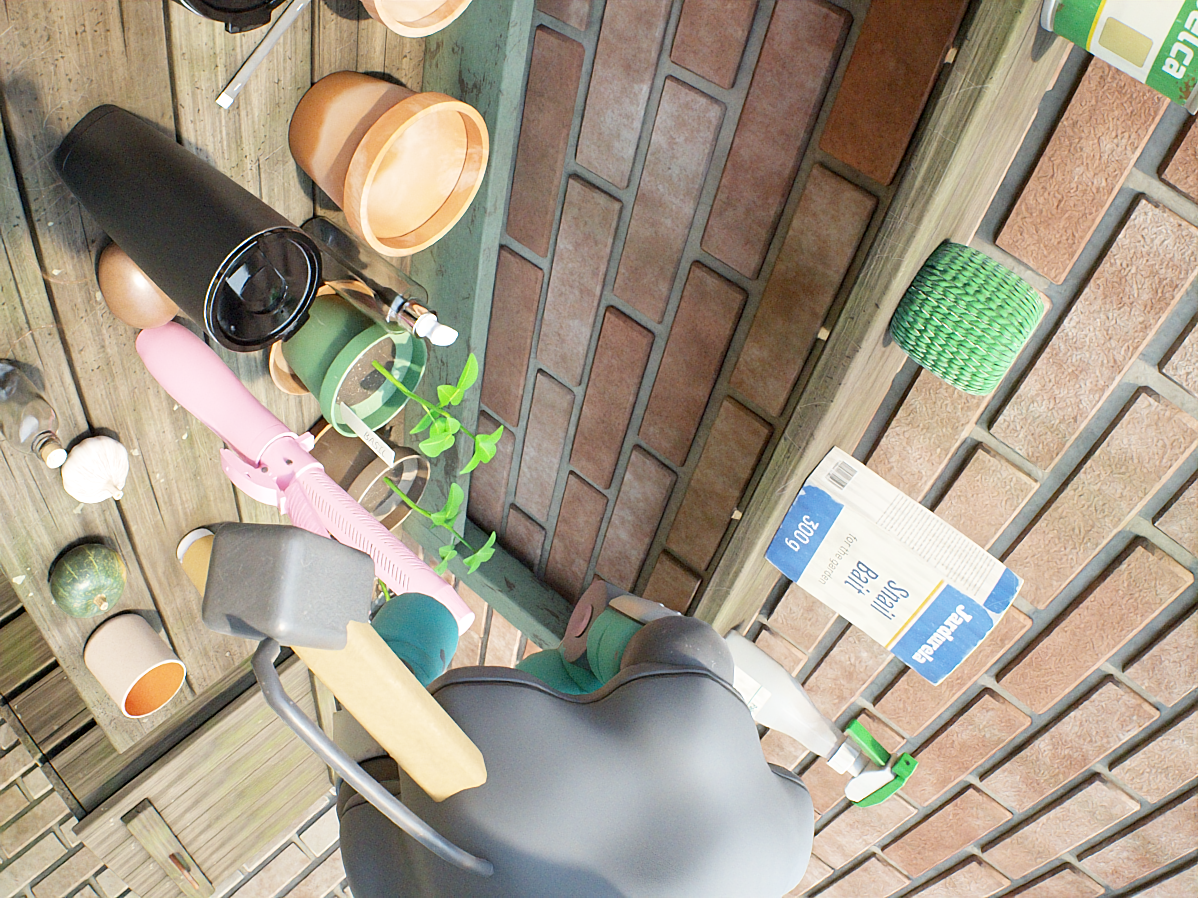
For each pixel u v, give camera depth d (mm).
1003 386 651
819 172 651
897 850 1042
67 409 655
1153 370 564
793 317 739
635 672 183
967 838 943
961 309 475
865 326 482
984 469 692
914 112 576
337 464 934
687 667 183
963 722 854
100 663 817
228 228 455
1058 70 499
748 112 662
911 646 632
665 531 1013
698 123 698
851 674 929
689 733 171
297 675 1358
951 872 994
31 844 1591
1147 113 476
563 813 159
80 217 565
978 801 900
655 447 939
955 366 489
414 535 1259
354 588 147
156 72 544
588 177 809
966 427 686
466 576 1220
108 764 1172
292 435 639
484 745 166
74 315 610
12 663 1231
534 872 153
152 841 1237
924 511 608
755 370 796
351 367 803
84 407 682
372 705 151
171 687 878
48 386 626
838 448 632
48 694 1215
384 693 150
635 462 972
